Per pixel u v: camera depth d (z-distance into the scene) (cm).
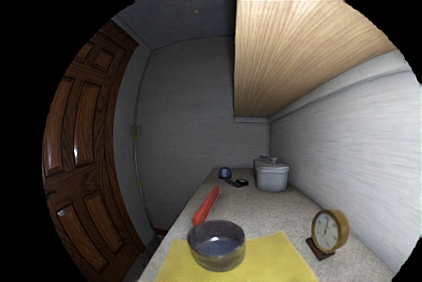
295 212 32.6
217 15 43.1
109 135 54.9
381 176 12.6
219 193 48.6
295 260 15.2
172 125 89.6
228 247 18.7
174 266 13.2
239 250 13.5
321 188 34.6
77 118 20.7
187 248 18.6
